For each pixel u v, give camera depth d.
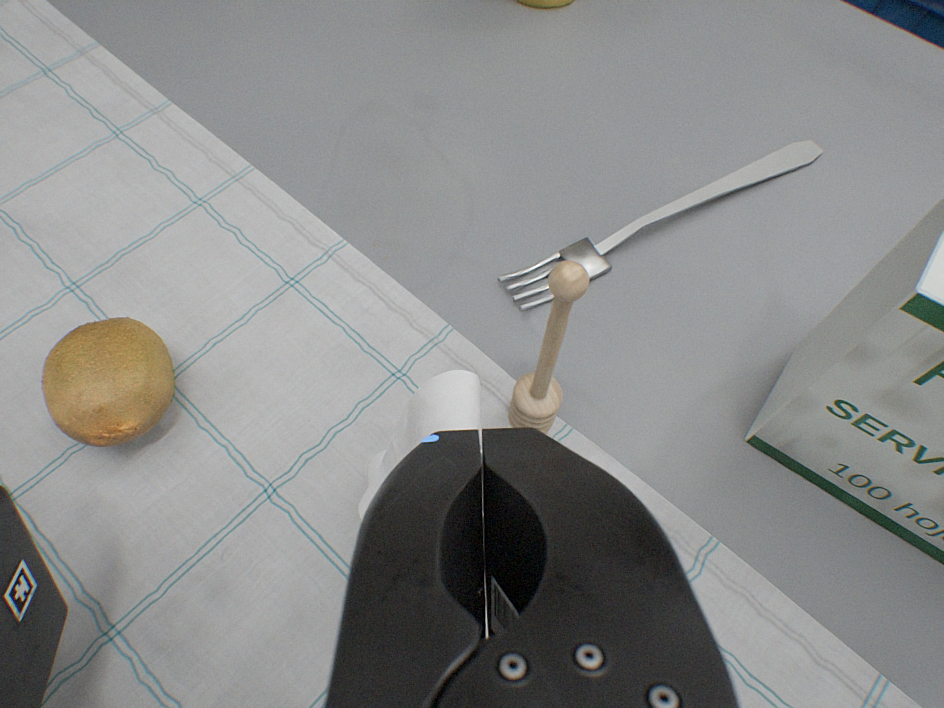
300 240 0.332
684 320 0.316
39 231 0.331
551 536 0.128
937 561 0.264
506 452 0.164
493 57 0.405
